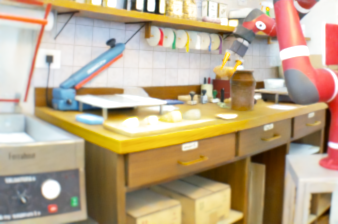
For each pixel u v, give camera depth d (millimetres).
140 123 1210
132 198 1239
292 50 1286
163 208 1175
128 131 1065
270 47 2975
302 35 1321
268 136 1636
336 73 1345
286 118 1761
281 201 1767
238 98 1761
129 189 1029
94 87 1679
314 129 2037
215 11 2352
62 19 1580
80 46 1643
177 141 1174
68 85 1442
